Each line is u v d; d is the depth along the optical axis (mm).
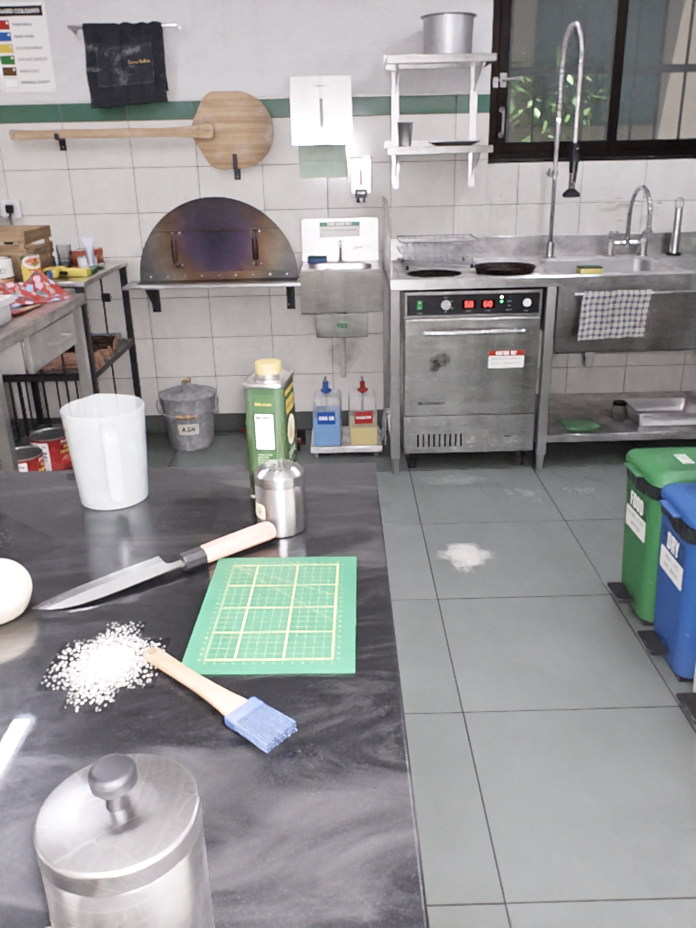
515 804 1765
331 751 690
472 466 3671
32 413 4162
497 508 3233
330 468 1314
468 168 3756
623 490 3376
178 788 489
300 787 651
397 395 3467
